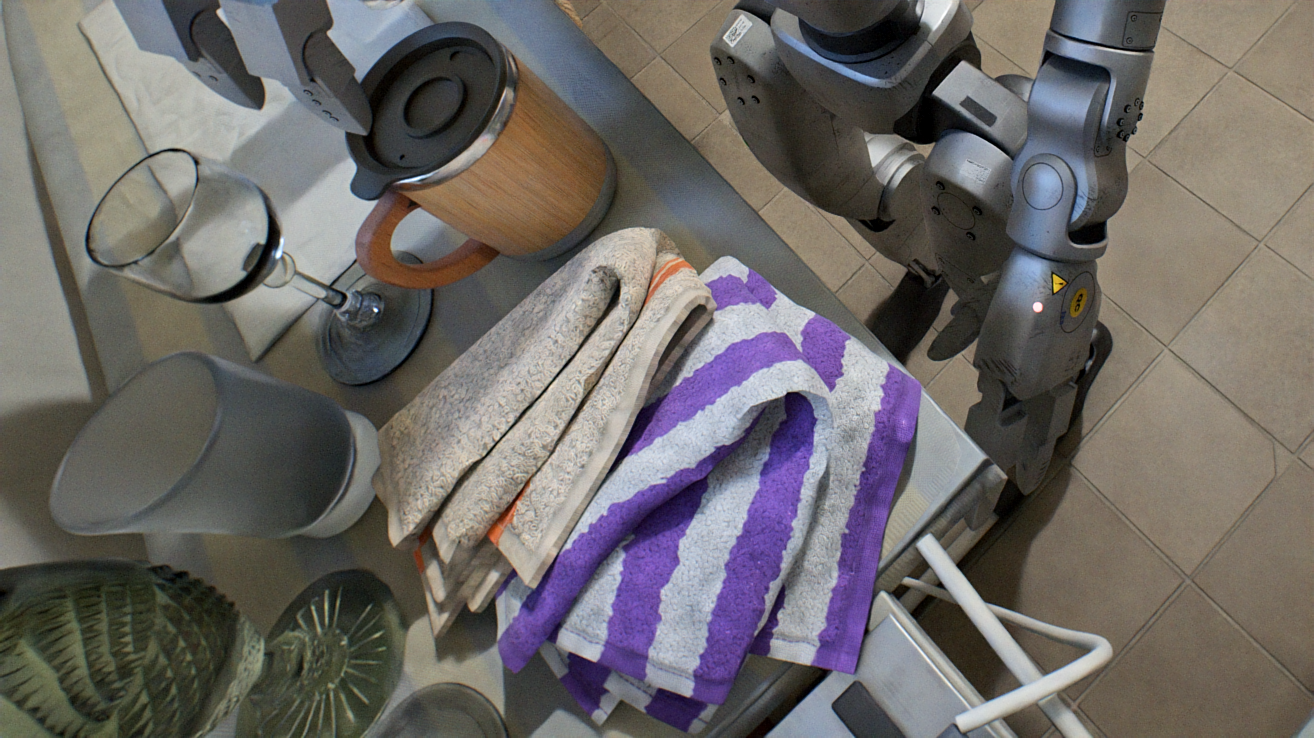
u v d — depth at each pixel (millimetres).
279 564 445
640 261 414
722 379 382
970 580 1162
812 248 1444
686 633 360
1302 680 1020
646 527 373
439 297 503
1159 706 1042
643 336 388
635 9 1790
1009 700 337
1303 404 1173
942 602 1156
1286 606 1063
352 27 625
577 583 361
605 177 497
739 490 378
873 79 645
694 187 503
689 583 366
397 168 421
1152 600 1103
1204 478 1157
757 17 774
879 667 378
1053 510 1180
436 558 406
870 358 406
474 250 466
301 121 593
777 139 820
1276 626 1055
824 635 380
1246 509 1128
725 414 370
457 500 396
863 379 398
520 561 367
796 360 378
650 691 367
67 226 611
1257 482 1140
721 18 1727
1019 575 1152
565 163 461
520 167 434
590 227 493
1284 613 1060
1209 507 1139
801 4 555
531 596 366
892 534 397
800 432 381
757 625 365
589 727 377
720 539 371
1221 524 1126
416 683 401
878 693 373
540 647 386
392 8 624
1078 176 509
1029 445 585
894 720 367
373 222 411
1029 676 360
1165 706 1041
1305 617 1052
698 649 359
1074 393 588
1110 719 1047
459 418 411
